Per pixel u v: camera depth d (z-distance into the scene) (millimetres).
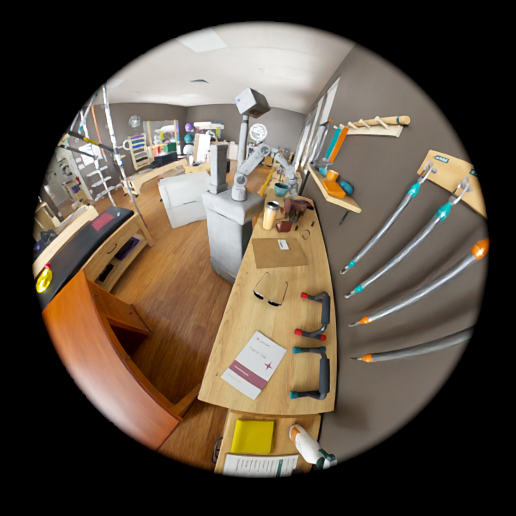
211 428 460
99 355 238
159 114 2899
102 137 1487
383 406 118
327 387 227
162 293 1204
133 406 170
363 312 372
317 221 1036
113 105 1173
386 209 358
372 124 354
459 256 97
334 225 783
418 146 179
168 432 150
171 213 1702
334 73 789
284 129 4510
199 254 1659
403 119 176
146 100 1909
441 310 115
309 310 521
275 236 810
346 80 544
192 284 1364
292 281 611
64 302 267
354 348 338
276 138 4893
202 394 251
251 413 276
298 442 149
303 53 584
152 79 938
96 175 1875
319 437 189
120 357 288
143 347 782
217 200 842
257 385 301
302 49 514
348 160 667
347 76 508
